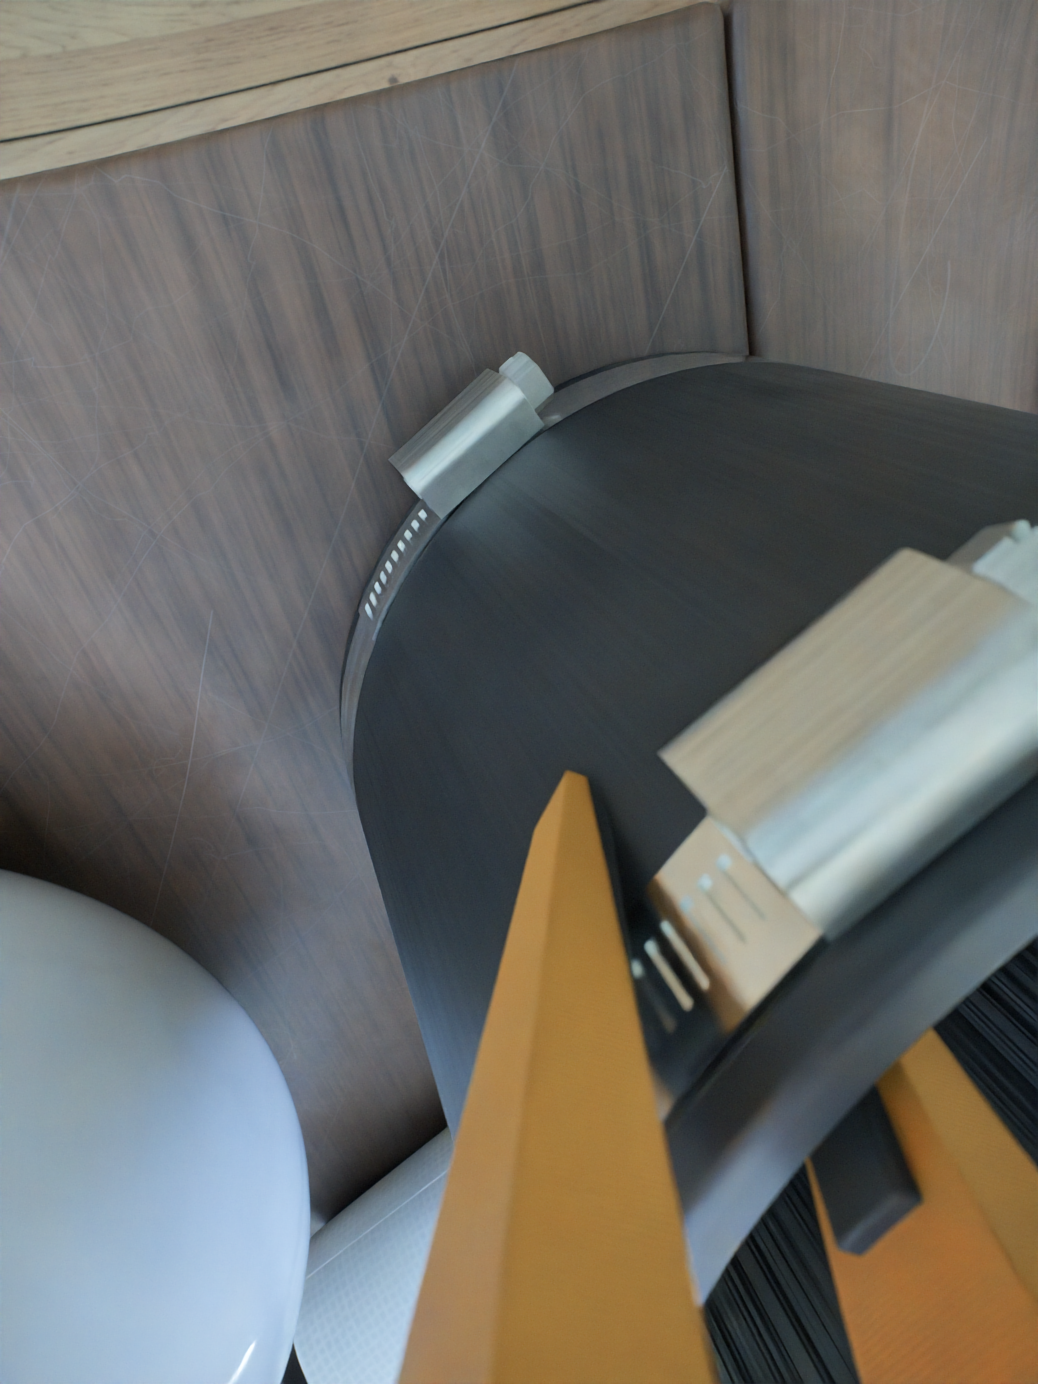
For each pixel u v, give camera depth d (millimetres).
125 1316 97
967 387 170
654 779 69
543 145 126
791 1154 53
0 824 146
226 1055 123
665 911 61
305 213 120
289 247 121
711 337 148
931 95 142
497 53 758
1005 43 143
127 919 131
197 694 147
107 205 113
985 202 154
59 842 151
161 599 138
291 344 127
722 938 57
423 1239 190
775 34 130
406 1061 205
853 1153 54
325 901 176
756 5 128
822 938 52
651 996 60
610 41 123
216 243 118
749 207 141
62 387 120
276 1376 125
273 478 135
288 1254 124
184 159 113
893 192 147
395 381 134
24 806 146
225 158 114
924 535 70
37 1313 91
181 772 152
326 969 184
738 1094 52
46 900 120
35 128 683
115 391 122
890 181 146
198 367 125
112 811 151
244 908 170
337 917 179
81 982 110
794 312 151
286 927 175
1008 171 152
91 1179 98
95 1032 106
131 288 118
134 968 119
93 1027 107
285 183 118
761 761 51
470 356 136
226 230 118
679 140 132
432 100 119
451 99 120
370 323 129
